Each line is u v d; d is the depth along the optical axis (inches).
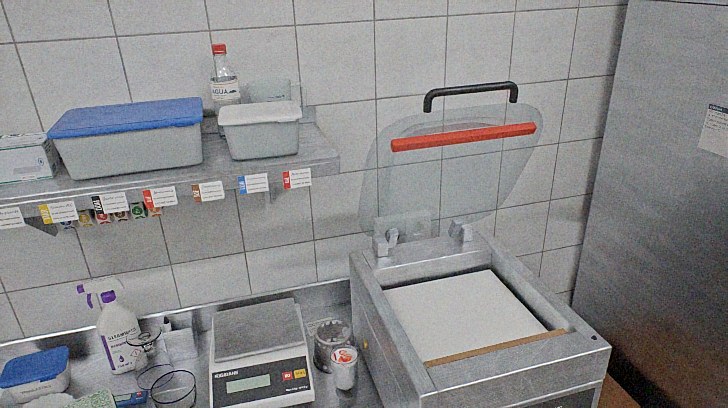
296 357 47.88
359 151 54.29
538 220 65.72
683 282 52.29
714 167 46.95
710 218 48.15
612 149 59.27
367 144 54.22
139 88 45.47
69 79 43.59
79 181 38.34
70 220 39.61
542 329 42.70
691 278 51.26
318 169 41.84
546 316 43.22
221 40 45.76
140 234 51.18
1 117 43.32
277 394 45.60
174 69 45.65
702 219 49.01
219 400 44.89
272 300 57.40
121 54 43.93
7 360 51.25
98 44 43.11
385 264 48.69
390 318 41.28
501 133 39.06
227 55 46.44
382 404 46.48
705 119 47.05
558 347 37.63
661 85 51.29
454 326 43.39
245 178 40.31
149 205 39.00
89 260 50.80
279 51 47.60
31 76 42.68
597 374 38.45
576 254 70.36
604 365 38.23
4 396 48.75
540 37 54.78
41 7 40.87
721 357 49.25
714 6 44.63
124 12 42.67
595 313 66.74
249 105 43.21
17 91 42.85
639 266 57.90
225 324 51.14
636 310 59.40
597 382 38.93
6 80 42.29
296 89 49.56
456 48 52.55
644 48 52.65
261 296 56.75
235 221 53.57
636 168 56.14
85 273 51.24
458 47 52.56
